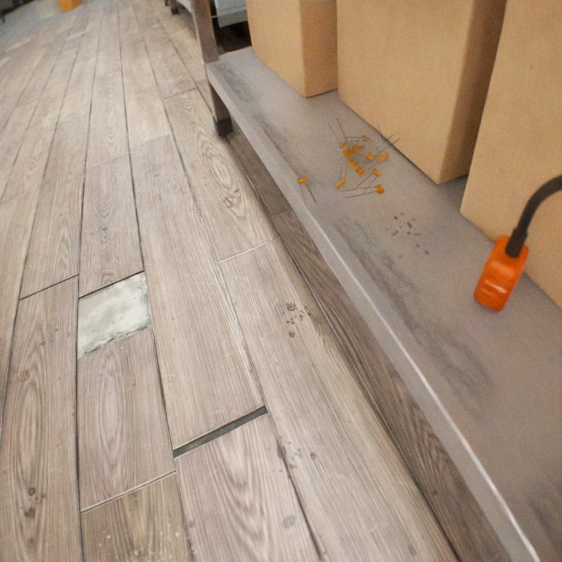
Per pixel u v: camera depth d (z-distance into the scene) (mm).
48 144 1062
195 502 390
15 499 399
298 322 531
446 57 339
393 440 411
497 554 321
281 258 620
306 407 448
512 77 267
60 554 358
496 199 331
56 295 624
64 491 405
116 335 557
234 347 516
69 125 1135
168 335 542
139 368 509
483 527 340
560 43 216
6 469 425
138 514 385
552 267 292
